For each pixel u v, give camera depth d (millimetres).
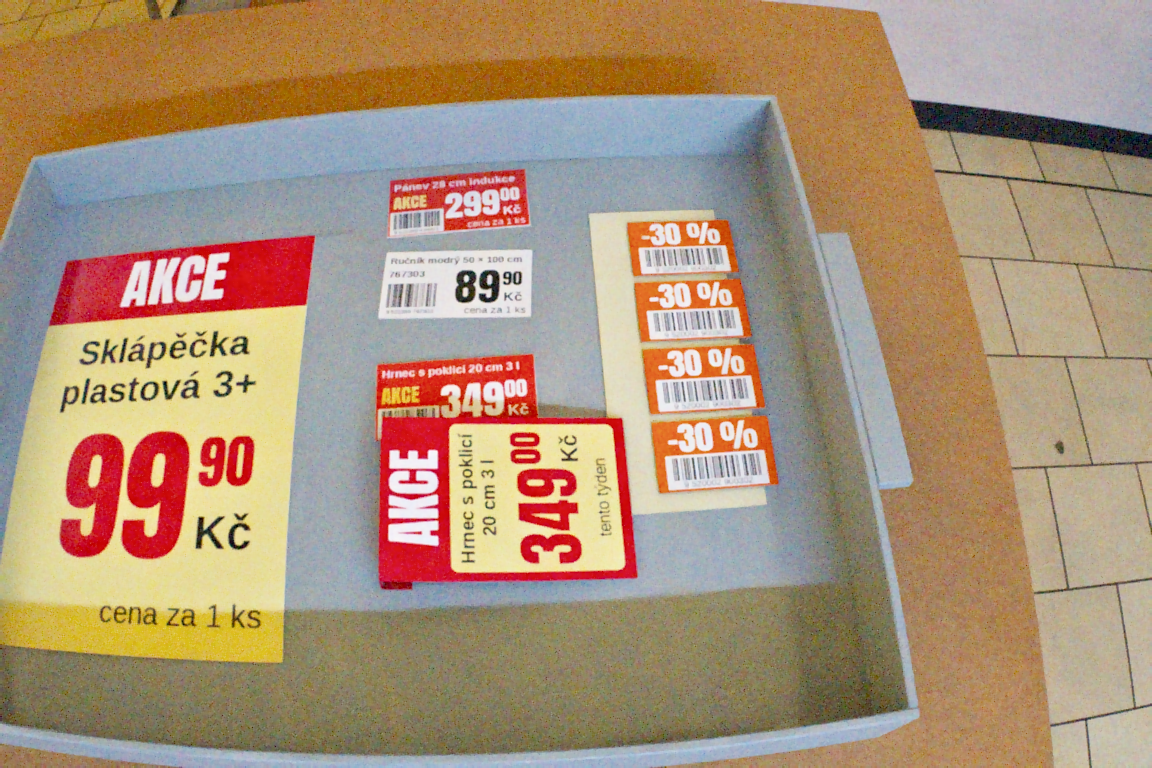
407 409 386
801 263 405
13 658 317
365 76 502
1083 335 1545
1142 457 1414
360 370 397
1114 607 1272
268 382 391
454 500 356
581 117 439
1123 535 1337
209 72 507
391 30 525
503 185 452
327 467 372
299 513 361
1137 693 1194
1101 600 1279
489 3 539
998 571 359
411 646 335
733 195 455
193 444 374
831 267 382
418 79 500
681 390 393
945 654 341
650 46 520
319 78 501
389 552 341
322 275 423
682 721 324
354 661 331
